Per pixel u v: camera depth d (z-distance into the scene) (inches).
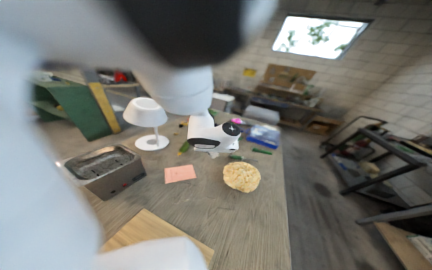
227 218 17.99
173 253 4.88
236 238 16.01
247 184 20.62
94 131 63.14
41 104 62.36
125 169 16.62
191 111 8.22
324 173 74.10
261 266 14.06
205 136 14.71
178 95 6.50
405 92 83.66
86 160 16.61
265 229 17.55
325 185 65.02
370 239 44.22
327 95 124.71
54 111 58.62
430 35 83.95
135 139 30.62
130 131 78.21
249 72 137.54
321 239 41.44
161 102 7.31
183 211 17.80
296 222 45.07
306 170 73.68
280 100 122.04
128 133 75.94
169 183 21.42
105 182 15.14
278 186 25.06
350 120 117.29
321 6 93.03
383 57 97.01
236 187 21.64
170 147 30.20
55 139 61.04
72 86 48.13
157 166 24.28
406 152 46.57
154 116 22.09
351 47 99.86
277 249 15.72
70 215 2.09
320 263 35.72
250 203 20.70
